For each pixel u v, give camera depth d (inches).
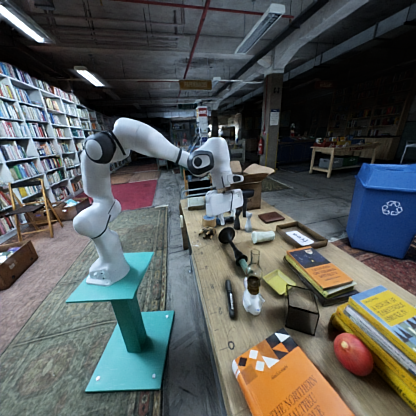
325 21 120.71
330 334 18.02
